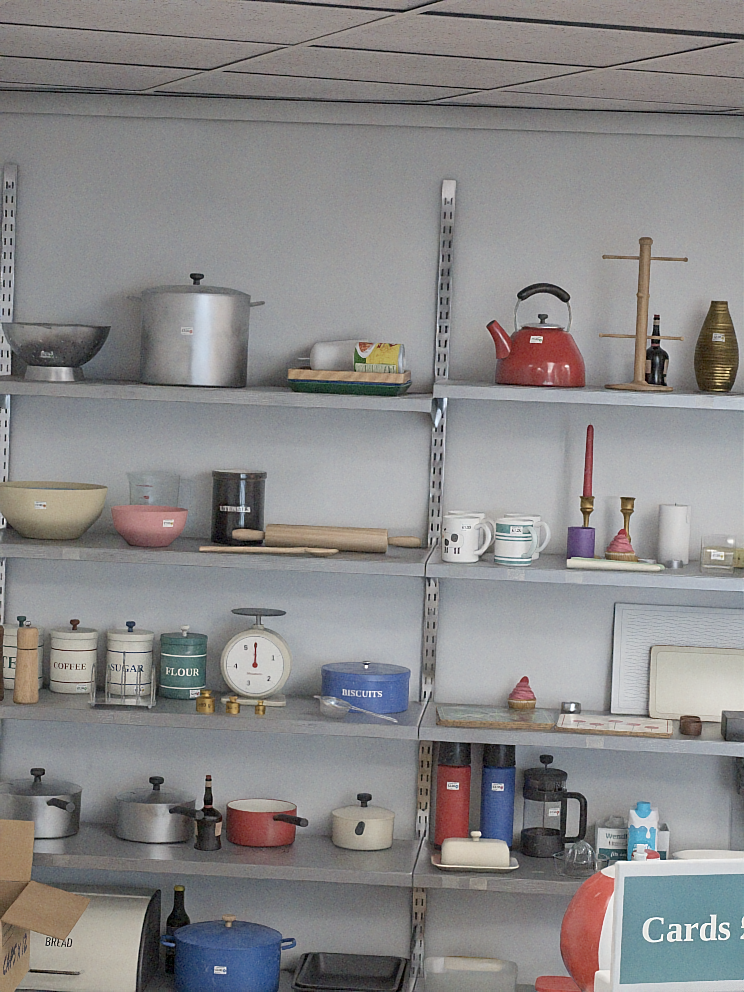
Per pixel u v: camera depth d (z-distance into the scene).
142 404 5.865
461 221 5.782
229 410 5.851
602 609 5.820
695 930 1.891
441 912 5.896
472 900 5.889
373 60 4.826
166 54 4.872
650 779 5.839
